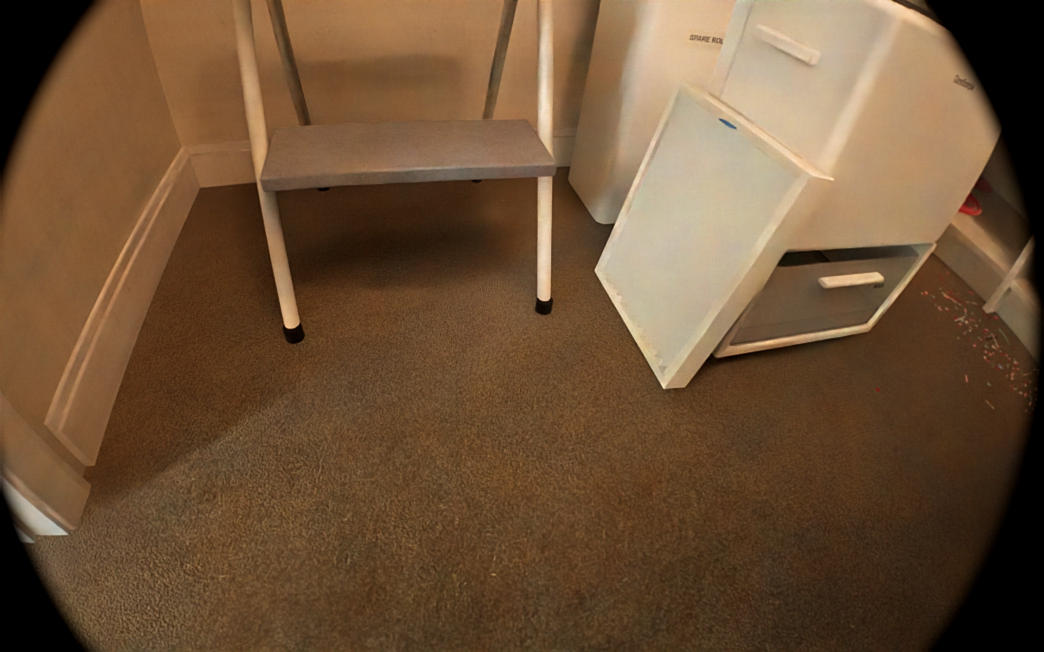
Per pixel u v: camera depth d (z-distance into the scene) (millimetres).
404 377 627
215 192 913
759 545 502
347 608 425
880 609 451
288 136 574
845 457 593
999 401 690
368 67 858
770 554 495
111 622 378
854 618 445
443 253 828
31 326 419
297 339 648
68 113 489
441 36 851
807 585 471
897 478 573
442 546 477
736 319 606
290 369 619
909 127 428
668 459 573
